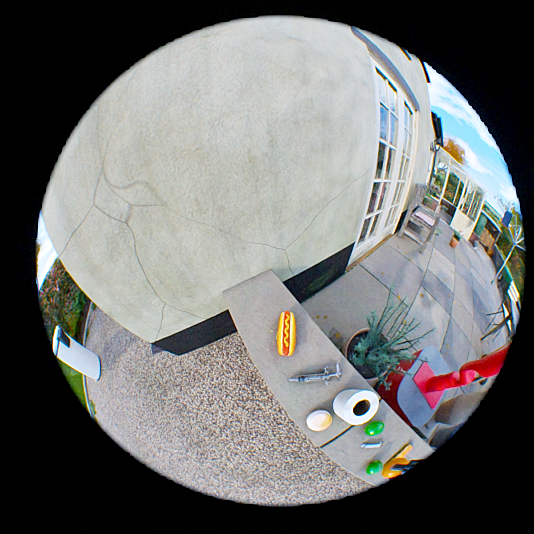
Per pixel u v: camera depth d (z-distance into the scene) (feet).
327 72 0.570
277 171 1.353
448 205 9.978
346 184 2.011
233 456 0.681
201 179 1.012
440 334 2.087
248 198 1.386
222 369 2.232
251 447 0.942
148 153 0.573
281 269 2.404
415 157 3.017
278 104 0.828
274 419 1.484
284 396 0.954
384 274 4.145
